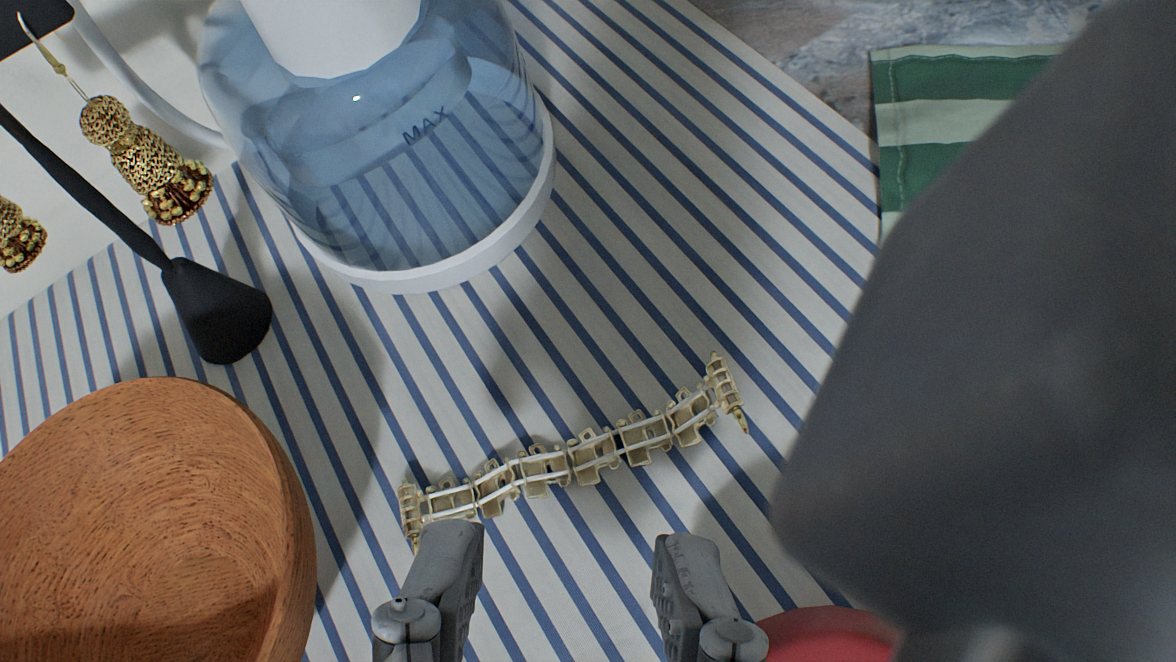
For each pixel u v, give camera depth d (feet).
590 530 0.755
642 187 0.951
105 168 1.171
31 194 1.135
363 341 0.940
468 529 0.565
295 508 0.651
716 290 0.853
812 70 0.974
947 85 0.888
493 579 0.754
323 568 0.804
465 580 0.507
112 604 0.797
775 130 0.944
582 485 0.776
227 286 0.947
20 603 0.757
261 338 0.978
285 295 1.010
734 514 0.727
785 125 0.944
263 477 0.770
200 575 0.805
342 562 0.802
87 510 0.808
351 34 0.702
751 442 0.758
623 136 1.001
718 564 0.550
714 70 1.020
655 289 0.873
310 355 0.950
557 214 0.963
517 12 1.186
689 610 0.487
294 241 1.056
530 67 1.113
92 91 1.086
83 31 0.875
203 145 1.230
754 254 0.864
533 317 0.896
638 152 0.981
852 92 0.940
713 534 0.723
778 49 1.007
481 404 0.856
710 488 0.746
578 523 0.761
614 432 0.784
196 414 0.776
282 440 0.898
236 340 0.960
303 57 0.717
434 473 0.828
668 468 0.766
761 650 0.445
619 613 0.708
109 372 1.025
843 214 0.861
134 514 0.822
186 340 1.016
